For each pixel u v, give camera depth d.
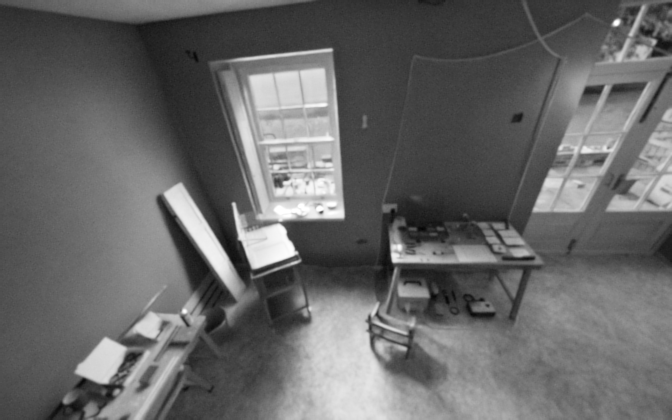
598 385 1.892
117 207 1.761
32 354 1.307
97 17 1.608
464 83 1.899
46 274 1.367
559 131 2.009
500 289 2.707
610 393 1.844
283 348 2.348
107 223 1.692
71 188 1.488
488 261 2.014
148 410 1.341
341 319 2.559
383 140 2.206
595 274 2.770
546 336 2.237
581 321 2.328
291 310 2.543
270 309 2.576
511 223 2.525
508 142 2.099
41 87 1.355
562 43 1.706
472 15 1.678
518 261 1.989
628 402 1.790
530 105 1.931
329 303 2.740
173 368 1.516
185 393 2.088
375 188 2.477
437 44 1.786
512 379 1.974
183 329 1.739
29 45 1.309
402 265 2.127
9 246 1.227
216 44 1.940
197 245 2.393
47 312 1.370
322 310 2.671
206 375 2.198
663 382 1.874
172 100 2.218
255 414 1.919
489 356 2.134
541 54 1.751
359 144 2.250
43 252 1.356
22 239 1.274
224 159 2.486
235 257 3.262
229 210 2.838
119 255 1.771
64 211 1.452
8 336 1.220
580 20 1.632
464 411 1.826
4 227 1.211
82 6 1.353
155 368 1.490
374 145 2.240
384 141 2.210
